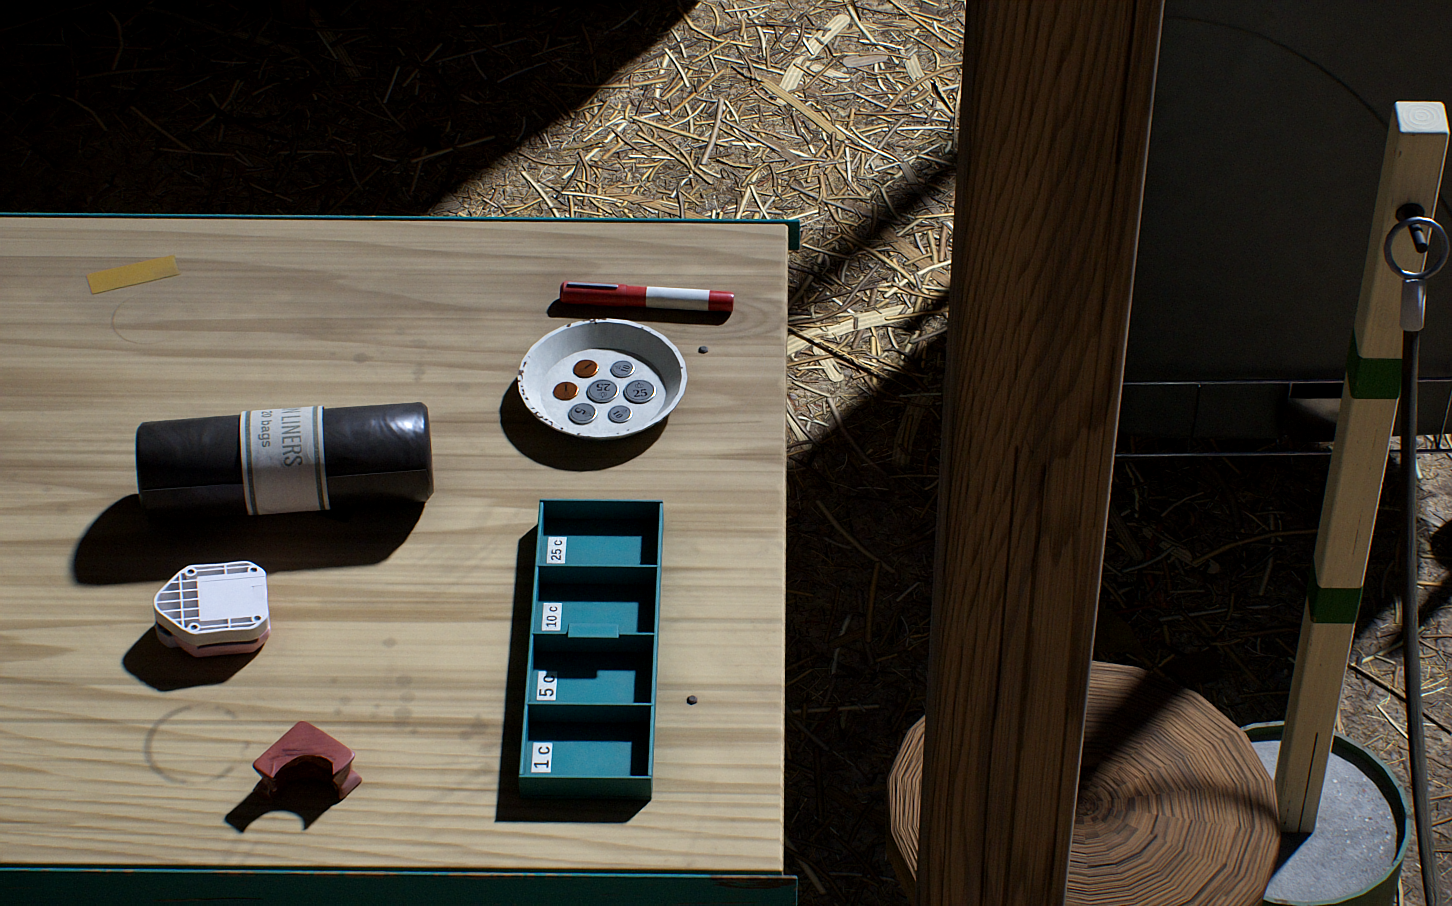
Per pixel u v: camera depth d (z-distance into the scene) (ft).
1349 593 9.410
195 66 13.497
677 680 7.862
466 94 13.382
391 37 13.627
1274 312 11.082
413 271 8.824
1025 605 6.272
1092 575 6.211
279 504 8.103
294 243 8.897
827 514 11.815
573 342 8.592
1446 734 11.138
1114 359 5.817
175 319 8.696
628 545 8.138
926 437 12.077
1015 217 5.586
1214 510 11.835
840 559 11.669
